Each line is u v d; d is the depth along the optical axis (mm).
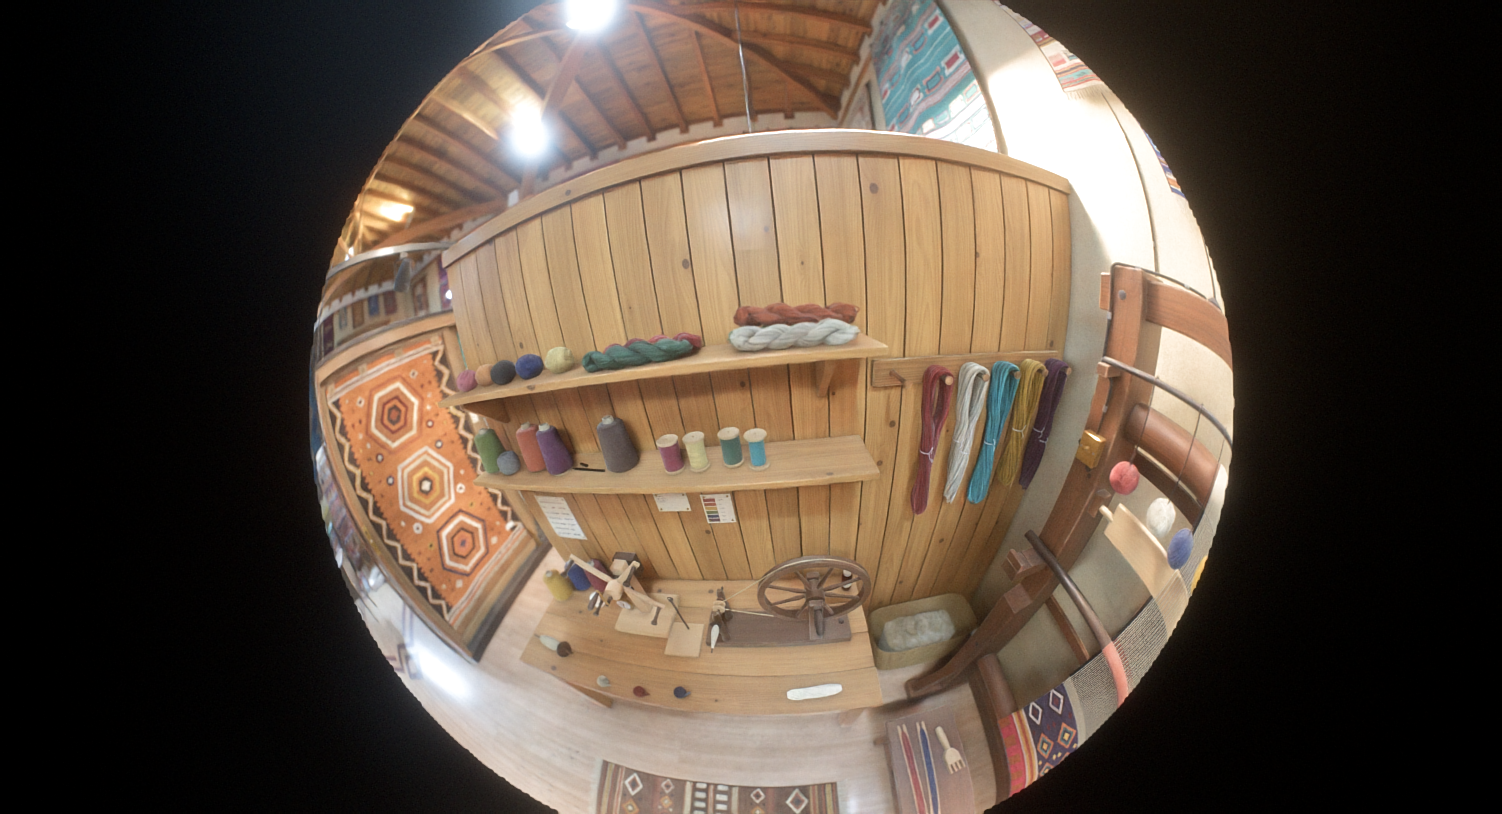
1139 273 242
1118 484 303
